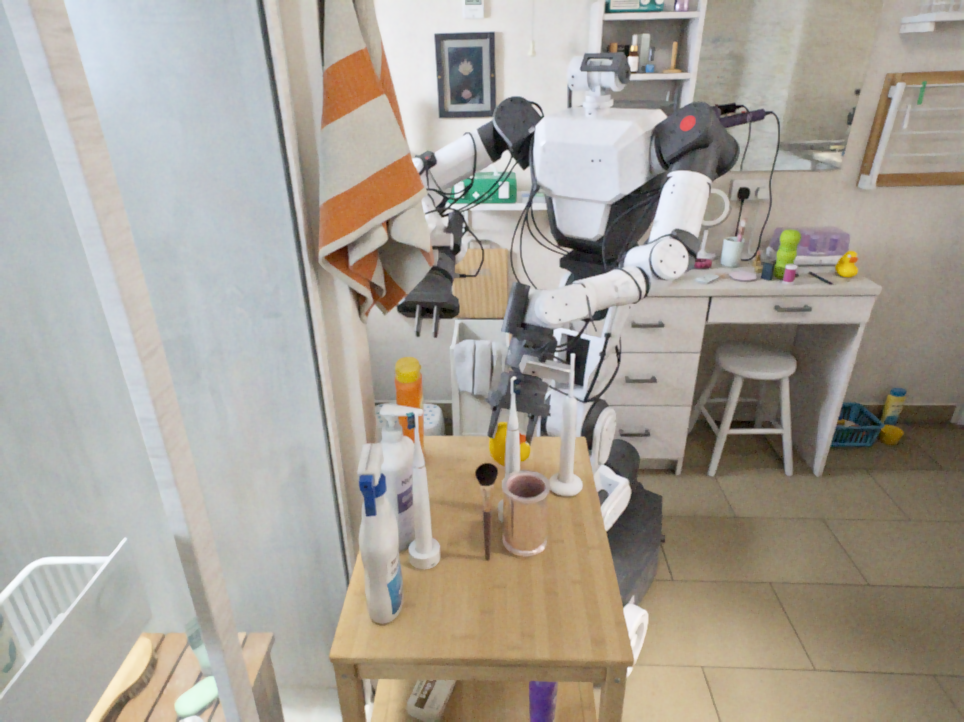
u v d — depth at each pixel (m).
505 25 2.142
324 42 0.885
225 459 1.204
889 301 2.555
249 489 1.235
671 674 1.690
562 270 2.525
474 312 2.576
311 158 0.956
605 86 1.293
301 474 1.216
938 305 2.559
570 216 1.405
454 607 0.899
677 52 2.160
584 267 1.476
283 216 0.989
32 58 0.436
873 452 2.600
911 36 2.137
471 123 2.283
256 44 0.882
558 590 0.925
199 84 0.907
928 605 1.900
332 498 1.203
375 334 2.673
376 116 0.927
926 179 2.330
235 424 1.167
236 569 1.331
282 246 1.011
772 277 2.171
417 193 0.978
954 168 2.322
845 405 2.748
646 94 2.220
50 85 0.443
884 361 2.675
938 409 2.762
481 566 0.969
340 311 1.068
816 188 2.361
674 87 2.208
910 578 1.994
